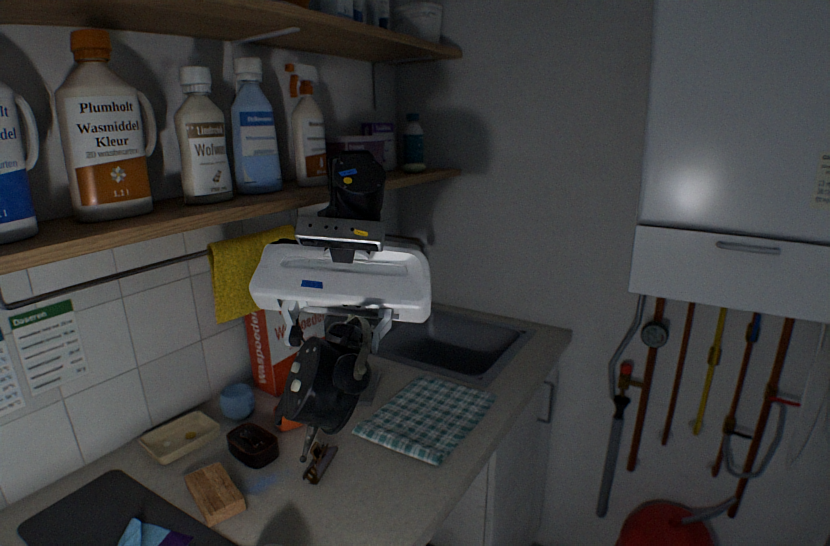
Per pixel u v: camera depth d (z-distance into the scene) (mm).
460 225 1504
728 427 1139
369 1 1122
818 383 1059
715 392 1210
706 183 826
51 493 751
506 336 1416
